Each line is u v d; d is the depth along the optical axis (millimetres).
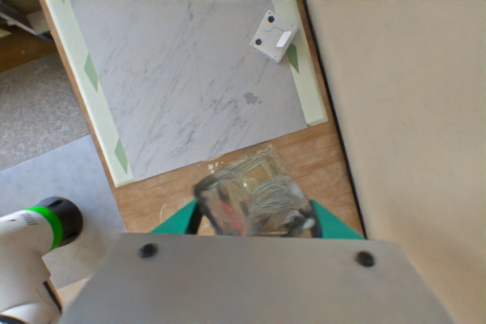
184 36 498
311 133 521
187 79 509
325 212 142
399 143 338
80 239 695
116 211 685
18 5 1150
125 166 533
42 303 502
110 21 496
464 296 304
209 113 517
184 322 64
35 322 448
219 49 501
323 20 449
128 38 500
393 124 338
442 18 222
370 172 448
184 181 536
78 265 705
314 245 89
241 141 523
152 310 68
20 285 483
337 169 530
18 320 183
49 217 601
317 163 529
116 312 67
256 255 85
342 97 469
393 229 427
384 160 389
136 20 495
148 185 538
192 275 78
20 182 677
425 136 286
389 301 69
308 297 70
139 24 496
